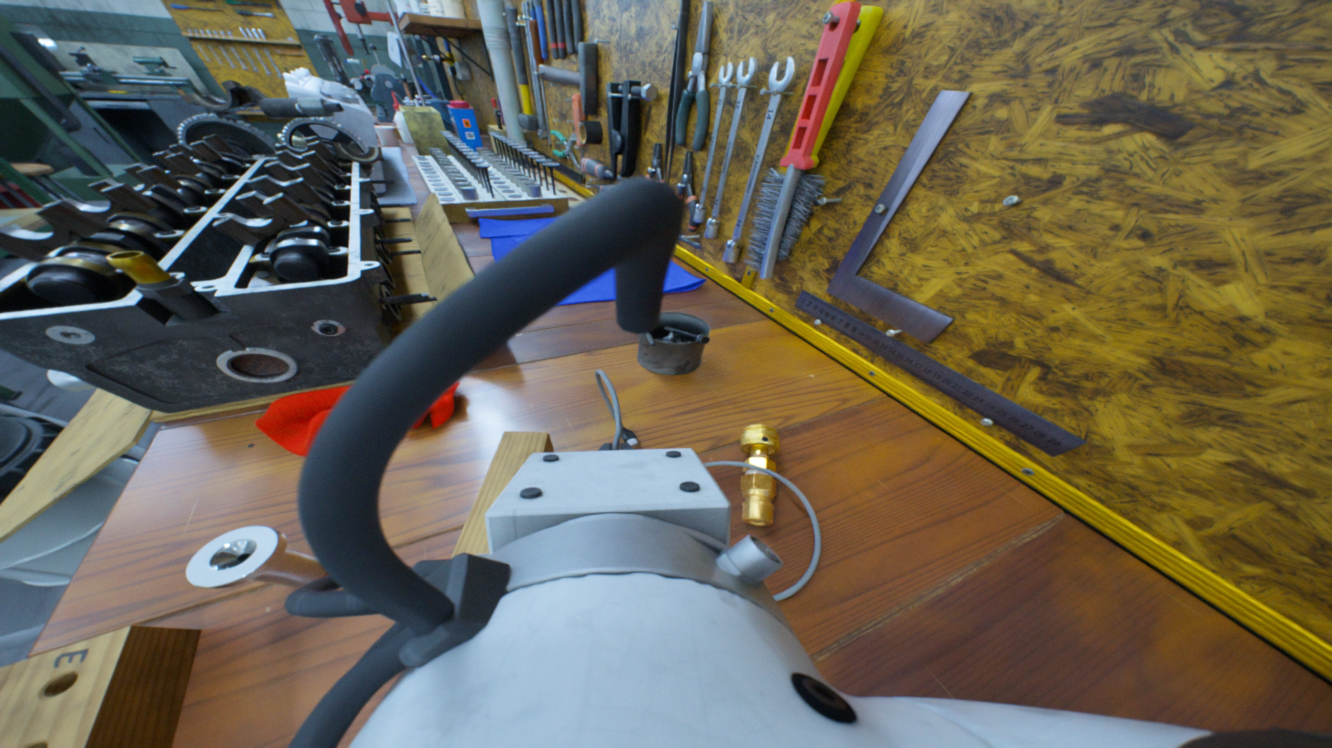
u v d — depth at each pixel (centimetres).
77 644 16.7
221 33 310.1
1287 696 20.5
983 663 21.0
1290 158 17.0
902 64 28.3
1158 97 19.4
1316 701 20.4
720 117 44.9
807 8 32.7
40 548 59.4
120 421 34.8
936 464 32.2
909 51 27.6
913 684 20.1
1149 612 23.6
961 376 32.4
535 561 7.0
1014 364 28.9
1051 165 23.5
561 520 10.1
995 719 5.0
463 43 154.1
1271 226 18.0
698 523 10.4
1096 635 22.4
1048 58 22.0
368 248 37.7
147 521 24.7
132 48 298.9
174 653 18.6
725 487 29.2
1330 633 20.7
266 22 316.9
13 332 23.2
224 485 27.1
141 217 33.3
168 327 26.3
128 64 304.0
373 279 31.4
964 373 32.2
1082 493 28.0
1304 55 16.0
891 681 20.1
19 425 58.6
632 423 34.1
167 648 18.4
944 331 32.4
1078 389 26.2
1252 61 17.0
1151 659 21.6
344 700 5.2
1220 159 18.5
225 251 37.4
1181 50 18.3
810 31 33.2
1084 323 24.7
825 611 22.7
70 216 27.2
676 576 6.6
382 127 136.1
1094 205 22.5
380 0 330.8
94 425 39.4
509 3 93.6
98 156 311.5
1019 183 25.0
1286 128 16.8
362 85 250.9
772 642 5.8
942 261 30.6
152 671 17.4
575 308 50.1
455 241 48.7
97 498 63.1
